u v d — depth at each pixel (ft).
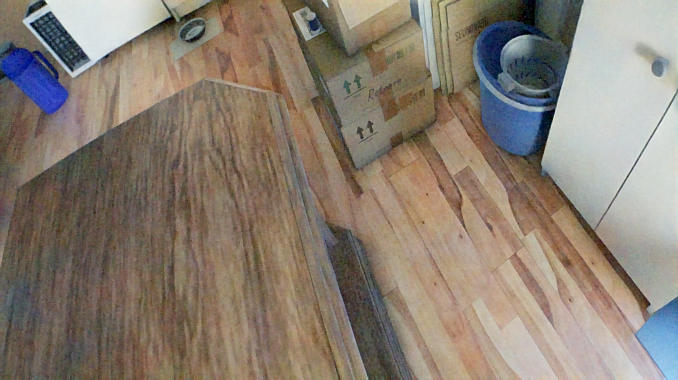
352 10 2.533
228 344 1.197
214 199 1.491
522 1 4.068
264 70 4.646
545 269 3.233
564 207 3.534
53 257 1.361
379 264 3.293
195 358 1.171
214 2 5.575
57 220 1.457
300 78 4.535
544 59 3.463
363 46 2.949
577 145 2.874
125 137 1.695
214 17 5.349
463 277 3.217
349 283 2.835
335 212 3.566
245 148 1.623
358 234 3.444
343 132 3.323
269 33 5.044
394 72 3.197
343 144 3.982
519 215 3.503
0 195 3.805
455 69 4.073
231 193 1.504
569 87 2.657
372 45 2.976
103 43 4.744
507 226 3.449
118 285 1.301
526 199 3.587
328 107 3.592
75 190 1.540
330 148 3.960
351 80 2.953
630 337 2.920
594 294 3.108
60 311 1.241
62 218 1.462
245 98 1.785
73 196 1.523
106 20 4.596
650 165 2.256
